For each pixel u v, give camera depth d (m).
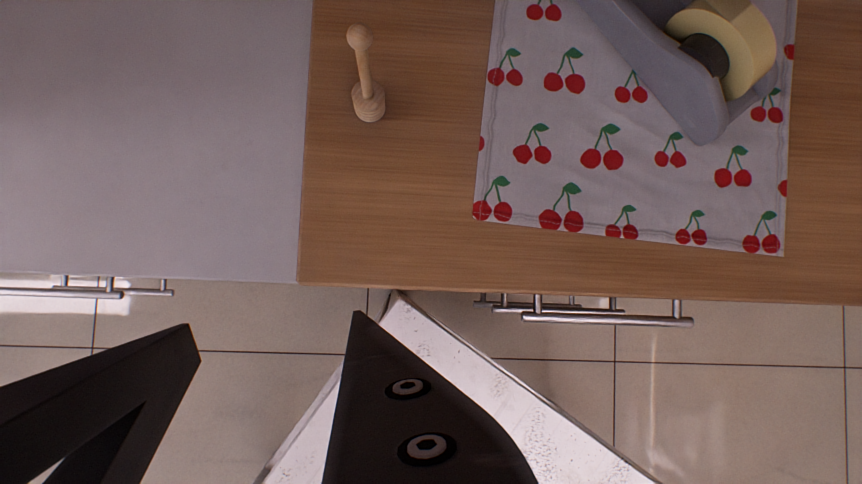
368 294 1.229
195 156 0.485
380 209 0.346
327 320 1.216
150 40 0.489
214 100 0.490
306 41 0.502
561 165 0.359
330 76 0.350
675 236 0.363
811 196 0.375
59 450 0.075
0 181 0.468
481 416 0.058
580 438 0.390
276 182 0.490
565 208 0.357
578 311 0.603
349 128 0.349
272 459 1.051
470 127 0.356
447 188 0.352
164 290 0.717
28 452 0.070
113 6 0.488
